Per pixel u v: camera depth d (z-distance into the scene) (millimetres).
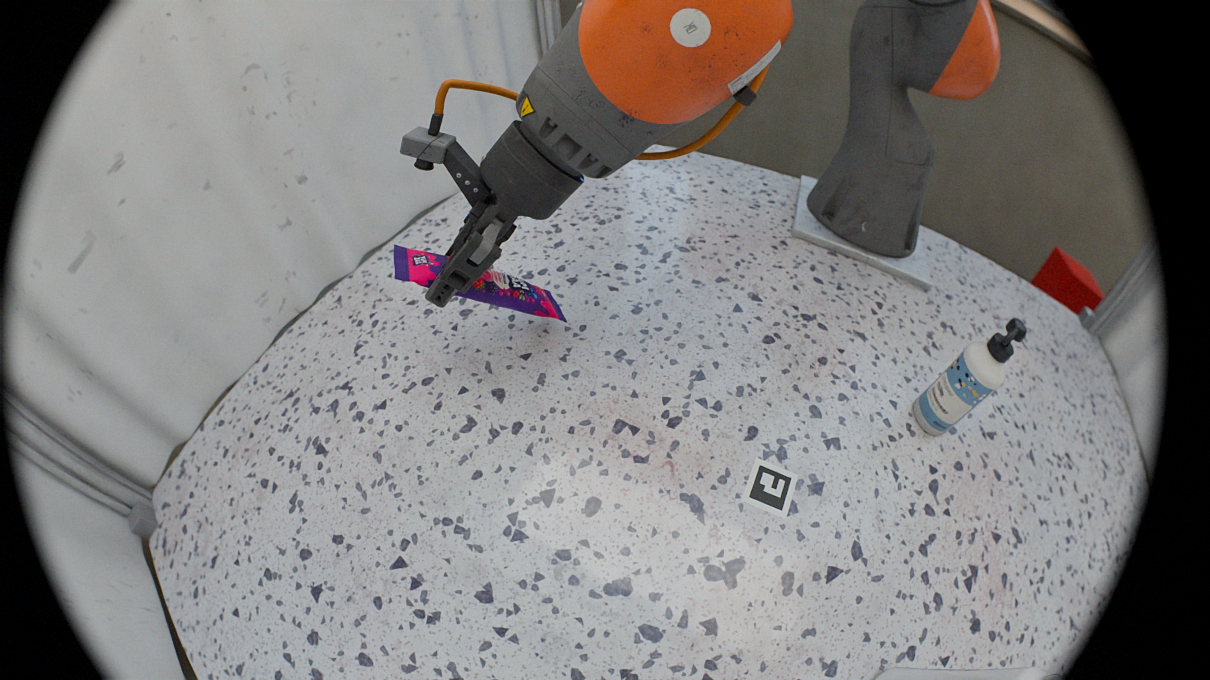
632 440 343
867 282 464
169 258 283
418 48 484
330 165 475
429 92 554
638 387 381
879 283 462
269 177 388
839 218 507
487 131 735
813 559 247
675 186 671
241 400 404
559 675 211
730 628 223
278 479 324
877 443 305
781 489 294
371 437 360
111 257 205
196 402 372
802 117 2190
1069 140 817
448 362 422
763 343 405
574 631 235
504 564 274
